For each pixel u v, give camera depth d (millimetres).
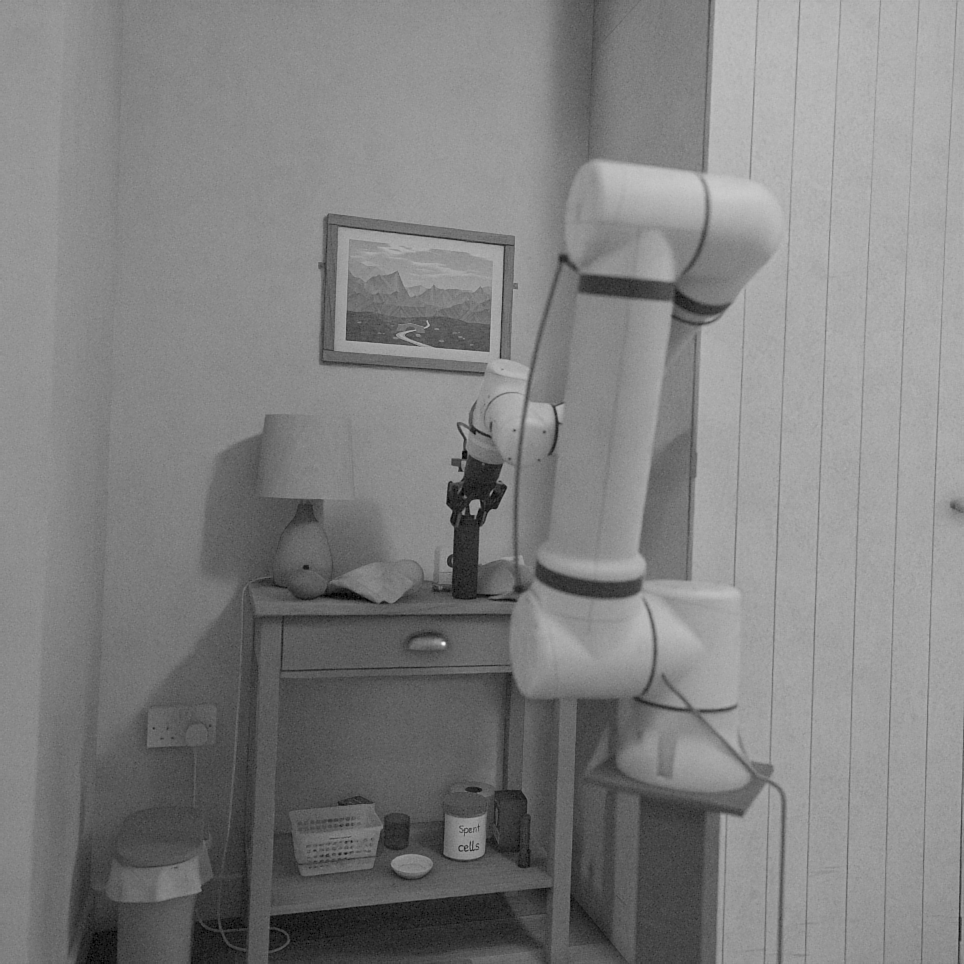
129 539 2013
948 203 1905
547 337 2292
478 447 1787
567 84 2301
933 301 1897
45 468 1278
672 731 1296
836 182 1826
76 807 1717
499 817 2028
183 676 2048
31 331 1272
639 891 1345
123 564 2010
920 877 1899
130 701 2017
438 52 2205
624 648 1259
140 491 2019
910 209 1878
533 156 2277
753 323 1775
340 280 2134
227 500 2072
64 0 1290
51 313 1279
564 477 1236
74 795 1682
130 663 2016
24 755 1275
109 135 1824
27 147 1269
